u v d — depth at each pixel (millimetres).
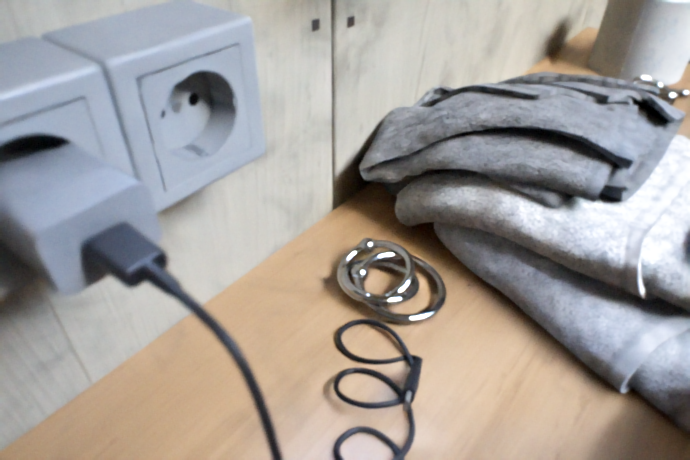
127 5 219
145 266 141
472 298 342
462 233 354
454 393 285
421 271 363
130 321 295
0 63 173
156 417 272
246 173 322
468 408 278
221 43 210
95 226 150
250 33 220
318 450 259
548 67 669
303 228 399
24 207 145
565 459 256
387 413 275
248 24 217
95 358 285
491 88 357
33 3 191
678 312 291
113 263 141
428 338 315
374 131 425
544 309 309
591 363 288
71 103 172
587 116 320
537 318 315
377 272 361
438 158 338
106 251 144
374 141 399
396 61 408
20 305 236
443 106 370
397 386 285
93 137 183
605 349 282
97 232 151
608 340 283
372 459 255
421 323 325
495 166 317
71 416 272
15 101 158
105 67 177
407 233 396
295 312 331
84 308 266
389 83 413
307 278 356
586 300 298
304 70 326
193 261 316
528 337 317
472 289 349
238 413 274
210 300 339
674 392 268
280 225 373
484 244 341
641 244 273
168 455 256
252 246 357
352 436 265
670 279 274
